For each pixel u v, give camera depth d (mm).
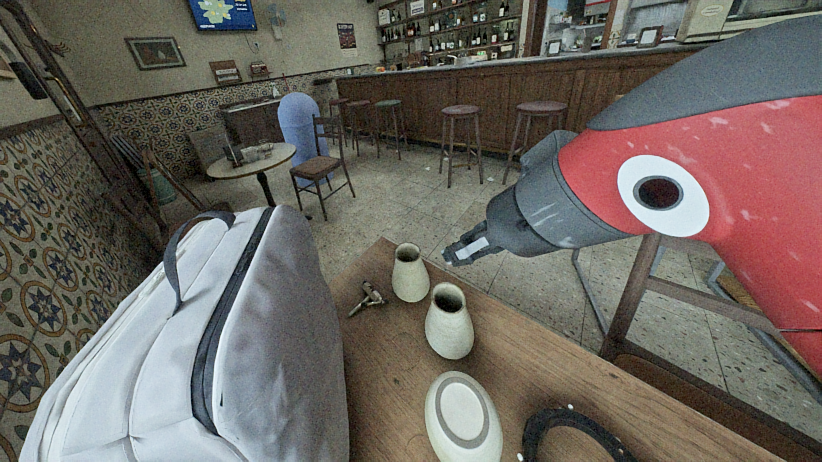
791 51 98
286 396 174
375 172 2845
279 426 166
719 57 115
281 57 4199
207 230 269
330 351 304
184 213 2545
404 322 490
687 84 121
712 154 111
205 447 138
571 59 1943
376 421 361
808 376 838
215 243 247
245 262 214
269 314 186
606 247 1441
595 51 2021
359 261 657
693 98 117
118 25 2768
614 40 3258
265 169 1464
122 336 164
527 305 1190
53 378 508
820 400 776
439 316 398
